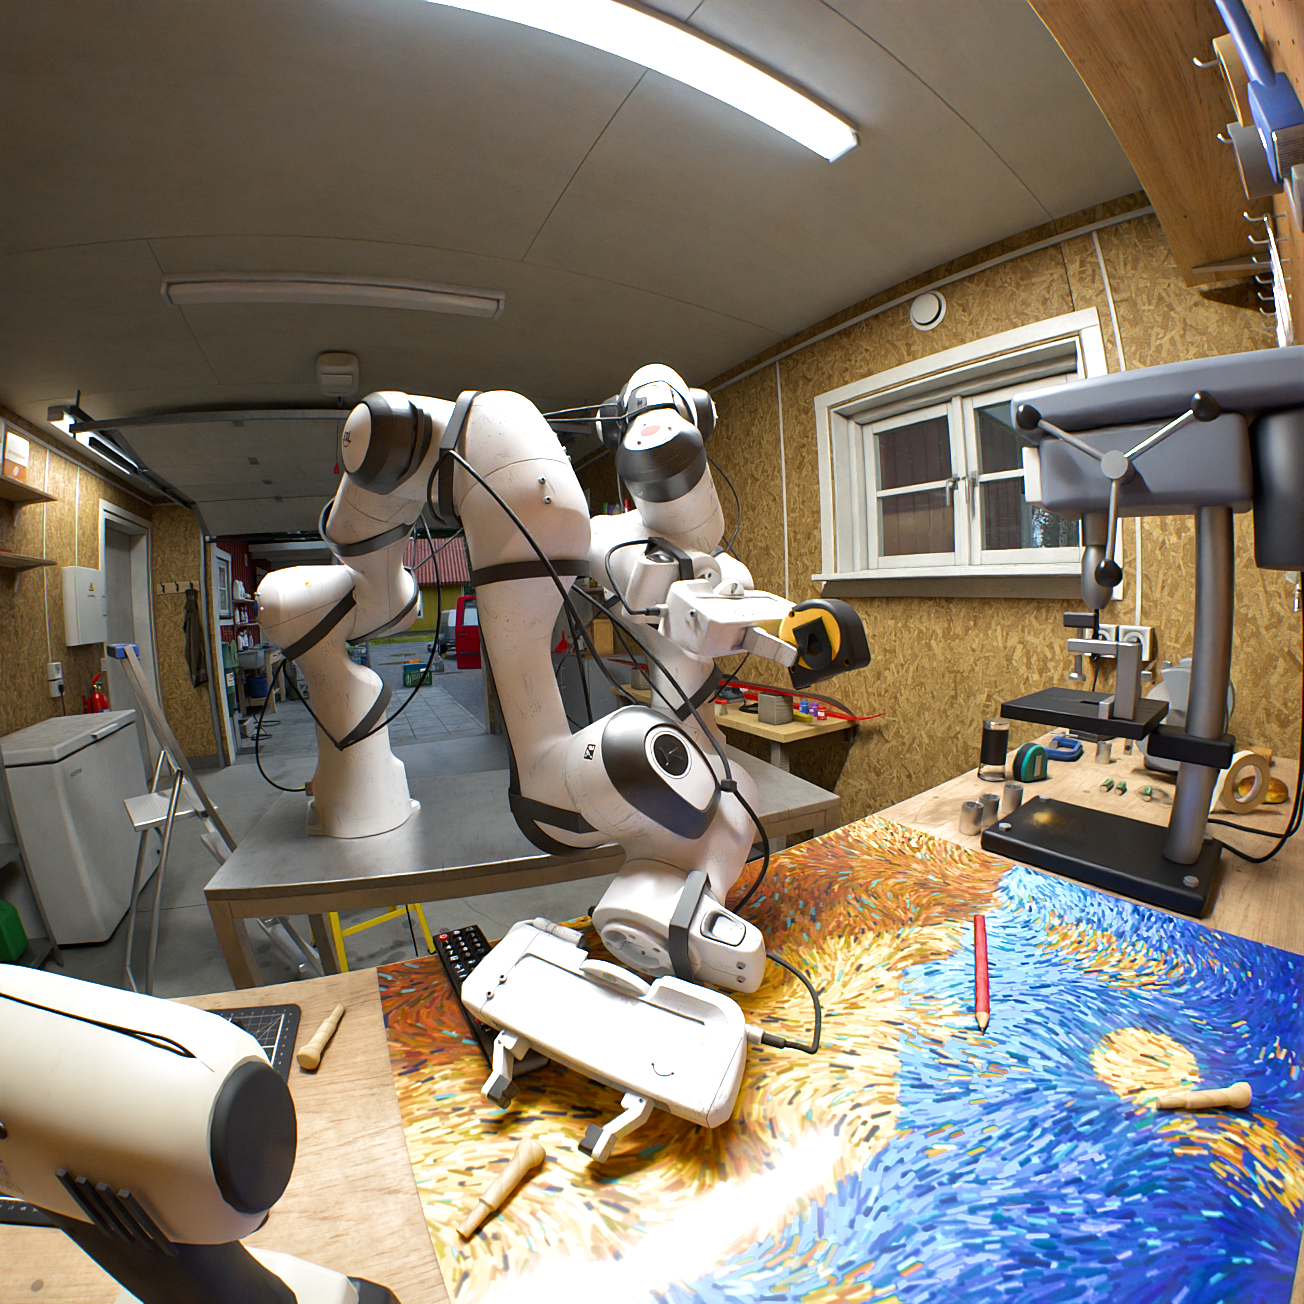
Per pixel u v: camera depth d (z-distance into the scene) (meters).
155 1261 0.063
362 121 0.775
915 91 0.733
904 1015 0.362
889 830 0.718
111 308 1.099
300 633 0.631
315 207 1.023
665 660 0.876
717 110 0.870
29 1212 0.105
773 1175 0.238
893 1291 0.154
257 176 0.837
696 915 0.345
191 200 0.823
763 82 0.735
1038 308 1.181
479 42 0.631
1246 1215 0.111
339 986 0.400
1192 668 0.451
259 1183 0.070
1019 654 1.429
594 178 1.109
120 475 2.687
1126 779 0.802
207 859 2.271
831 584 2.063
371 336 1.825
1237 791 0.655
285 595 0.607
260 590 0.606
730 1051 0.272
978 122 0.778
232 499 3.355
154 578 3.466
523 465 0.412
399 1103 0.283
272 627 0.609
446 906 2.089
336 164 0.888
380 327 1.768
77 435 1.773
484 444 0.416
